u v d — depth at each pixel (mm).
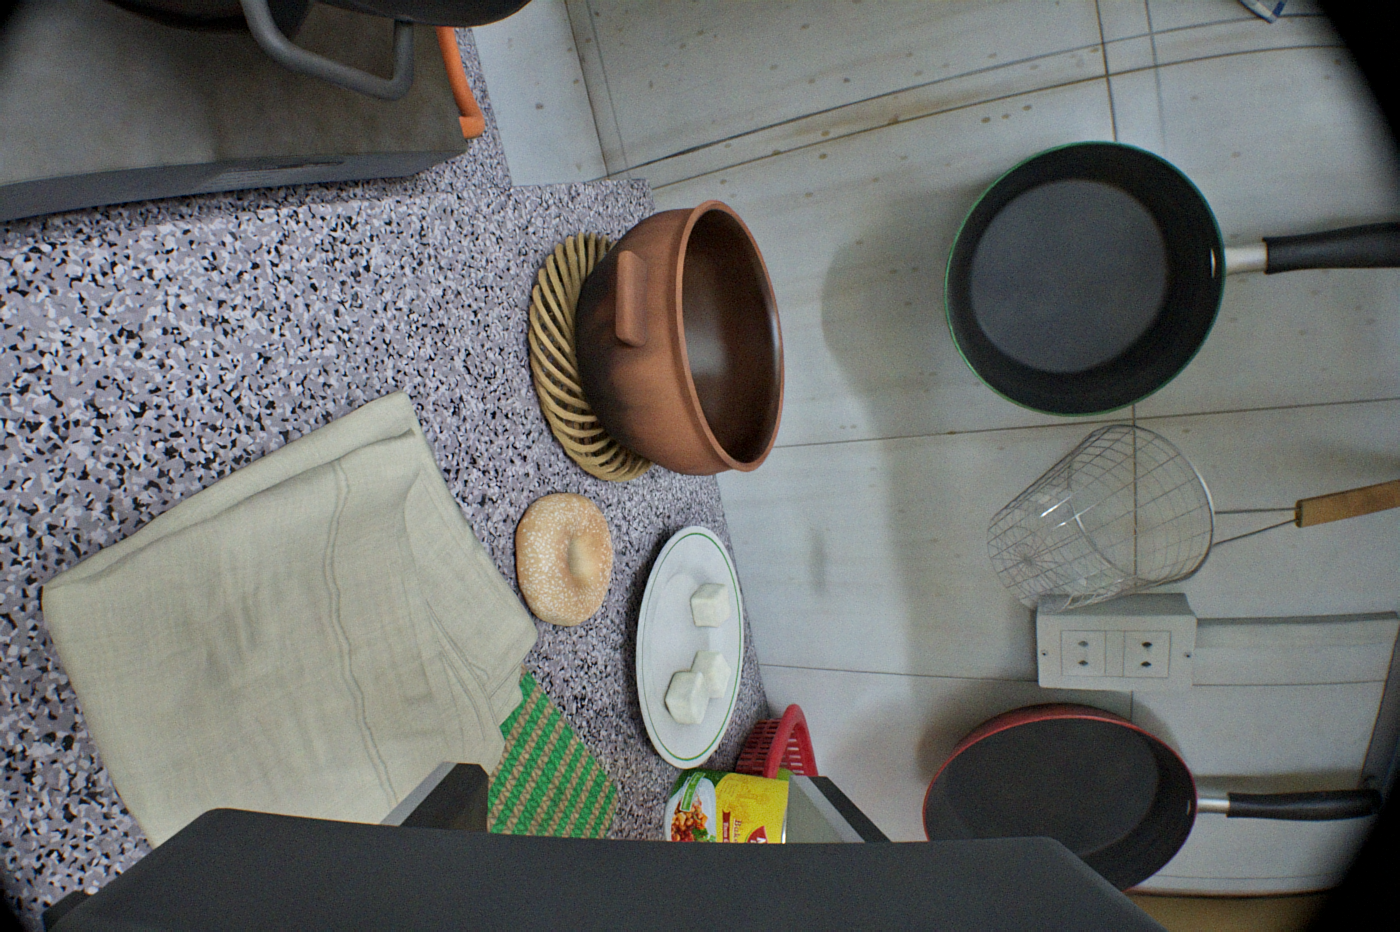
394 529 317
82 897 62
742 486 677
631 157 601
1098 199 455
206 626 230
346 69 228
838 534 652
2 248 295
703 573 610
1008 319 500
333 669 283
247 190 419
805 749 725
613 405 421
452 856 62
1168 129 428
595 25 569
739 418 532
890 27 479
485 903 55
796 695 745
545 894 57
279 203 439
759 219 574
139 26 278
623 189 557
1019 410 542
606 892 58
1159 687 534
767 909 56
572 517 423
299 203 453
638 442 431
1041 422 538
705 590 603
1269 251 398
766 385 530
